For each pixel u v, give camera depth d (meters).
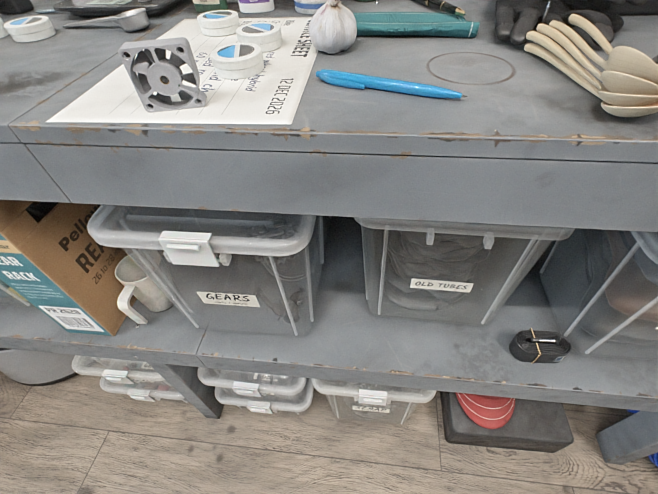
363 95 0.301
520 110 0.273
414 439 0.959
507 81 0.310
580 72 0.290
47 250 0.508
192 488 0.900
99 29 0.467
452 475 0.899
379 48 0.380
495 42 0.380
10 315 0.692
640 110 0.239
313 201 0.314
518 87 0.301
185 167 0.301
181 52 0.265
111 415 1.030
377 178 0.287
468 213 0.304
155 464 0.940
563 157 0.253
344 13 0.349
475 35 0.386
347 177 0.289
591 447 0.931
